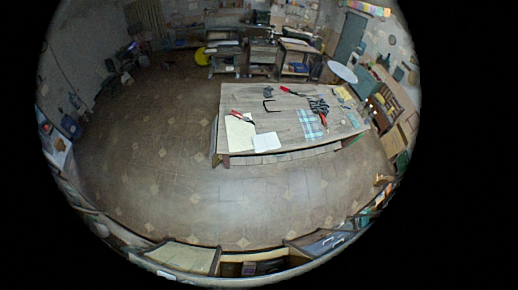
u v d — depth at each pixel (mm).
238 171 1369
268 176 1290
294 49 2060
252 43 2192
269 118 1049
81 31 1405
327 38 3632
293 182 1182
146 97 2351
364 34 1801
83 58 1716
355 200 676
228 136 935
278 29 3719
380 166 823
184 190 1167
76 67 1512
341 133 846
